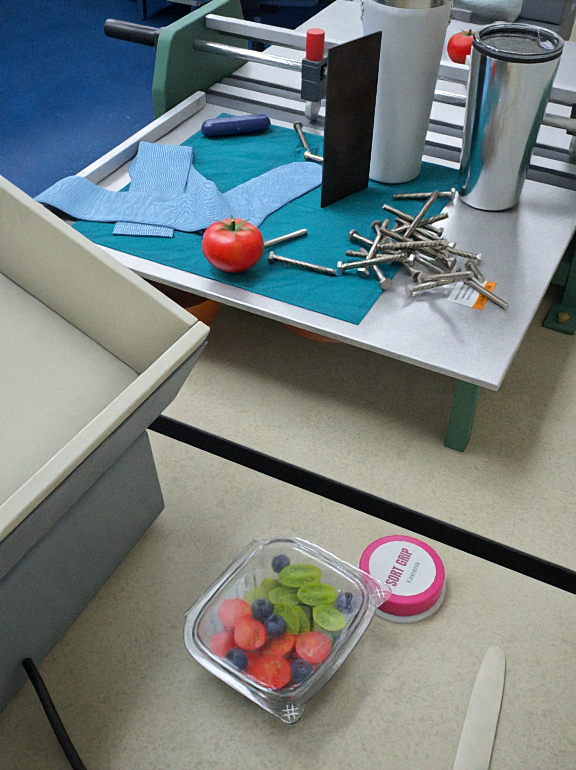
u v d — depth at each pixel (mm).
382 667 667
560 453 843
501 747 622
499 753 619
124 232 895
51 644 658
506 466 829
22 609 616
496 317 805
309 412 879
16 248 703
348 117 898
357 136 924
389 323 795
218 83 1194
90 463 572
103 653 671
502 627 696
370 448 843
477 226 926
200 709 639
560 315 991
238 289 830
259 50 3405
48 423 642
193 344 659
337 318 798
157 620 694
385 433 859
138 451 705
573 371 936
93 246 680
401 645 682
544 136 1096
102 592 713
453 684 658
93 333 716
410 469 823
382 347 769
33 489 508
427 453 840
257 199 949
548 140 1088
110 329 707
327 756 614
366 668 666
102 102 3456
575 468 829
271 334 973
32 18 4146
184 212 920
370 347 774
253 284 835
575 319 996
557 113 1148
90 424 560
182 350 648
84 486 611
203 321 922
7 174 3001
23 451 616
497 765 612
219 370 925
